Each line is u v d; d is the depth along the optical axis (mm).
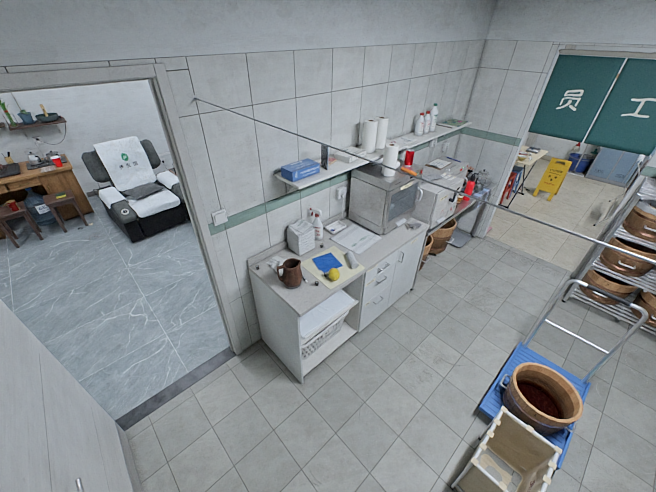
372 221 2385
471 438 1978
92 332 2646
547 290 3086
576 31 2485
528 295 3027
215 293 2072
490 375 2334
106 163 3765
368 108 2236
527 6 2645
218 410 2115
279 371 2355
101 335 2621
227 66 1429
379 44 2034
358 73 2015
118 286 3111
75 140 4301
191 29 1270
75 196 4079
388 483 1782
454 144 3530
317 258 2152
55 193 3863
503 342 2577
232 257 1974
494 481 1450
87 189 4658
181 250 3609
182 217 4019
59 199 3731
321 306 2240
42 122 3851
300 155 1986
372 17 1893
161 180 4084
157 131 4964
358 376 2324
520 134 3067
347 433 1999
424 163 3227
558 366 2265
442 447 1935
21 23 955
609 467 1850
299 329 1882
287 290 1904
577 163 5423
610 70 2465
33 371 1182
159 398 2180
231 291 2105
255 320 2433
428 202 2489
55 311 2838
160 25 1194
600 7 2337
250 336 2486
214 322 2739
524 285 3144
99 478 1284
